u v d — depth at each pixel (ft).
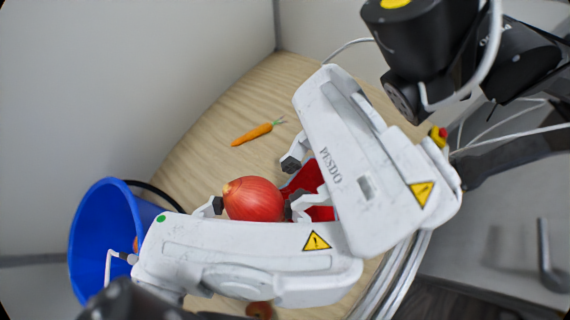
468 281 0.881
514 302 0.608
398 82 0.361
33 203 0.502
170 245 0.385
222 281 0.325
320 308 1.116
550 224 0.461
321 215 1.436
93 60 0.623
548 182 0.562
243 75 2.272
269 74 2.250
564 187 0.443
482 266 0.836
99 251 0.731
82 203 0.675
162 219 0.456
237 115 1.970
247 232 0.468
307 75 2.218
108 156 1.051
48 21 0.316
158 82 1.241
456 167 0.952
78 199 0.839
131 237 1.117
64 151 0.654
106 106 0.872
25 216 0.459
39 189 0.530
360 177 0.391
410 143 0.331
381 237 0.300
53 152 0.580
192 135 1.887
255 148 1.783
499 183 1.079
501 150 0.604
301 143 0.624
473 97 1.165
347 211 0.381
